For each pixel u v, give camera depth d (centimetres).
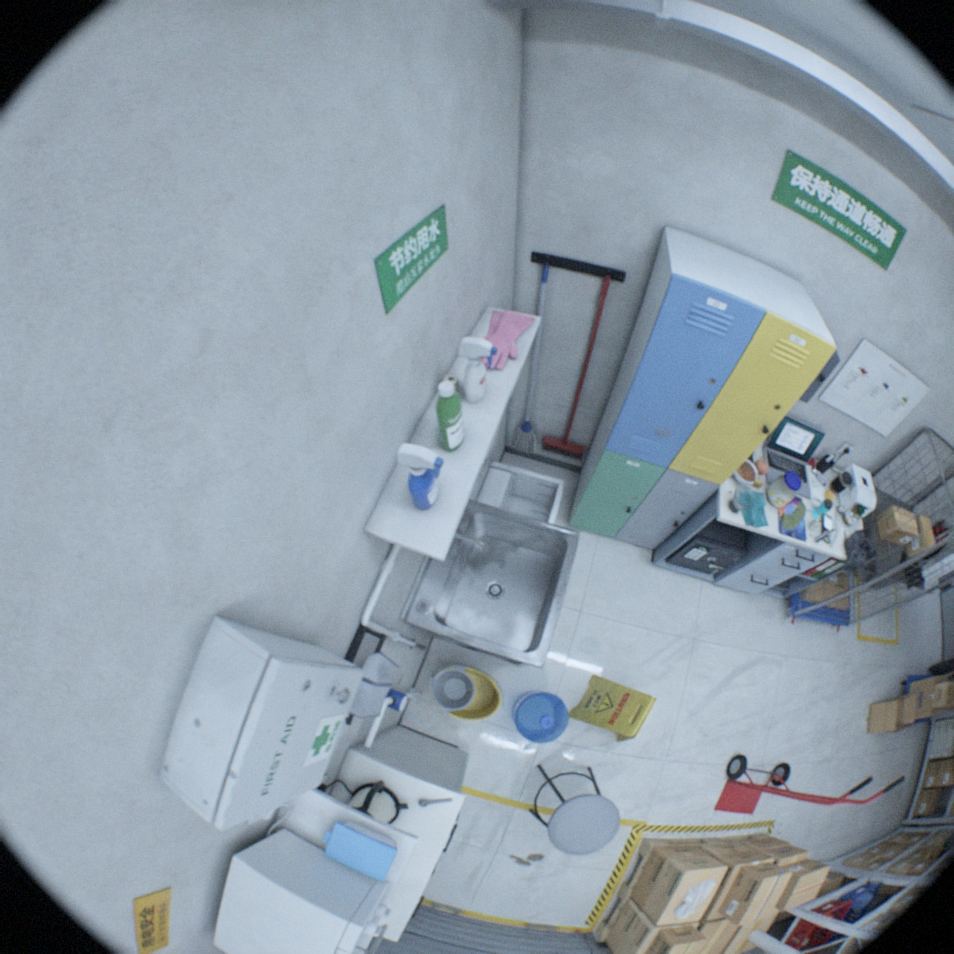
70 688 16.2
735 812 130.6
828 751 136.5
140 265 19.5
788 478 133.7
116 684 23.0
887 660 160.2
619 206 107.6
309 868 43.7
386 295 62.4
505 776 162.0
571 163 99.3
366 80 30.9
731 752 155.4
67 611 17.8
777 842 93.1
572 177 104.0
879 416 115.6
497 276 126.0
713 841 117.2
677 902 74.4
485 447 94.1
